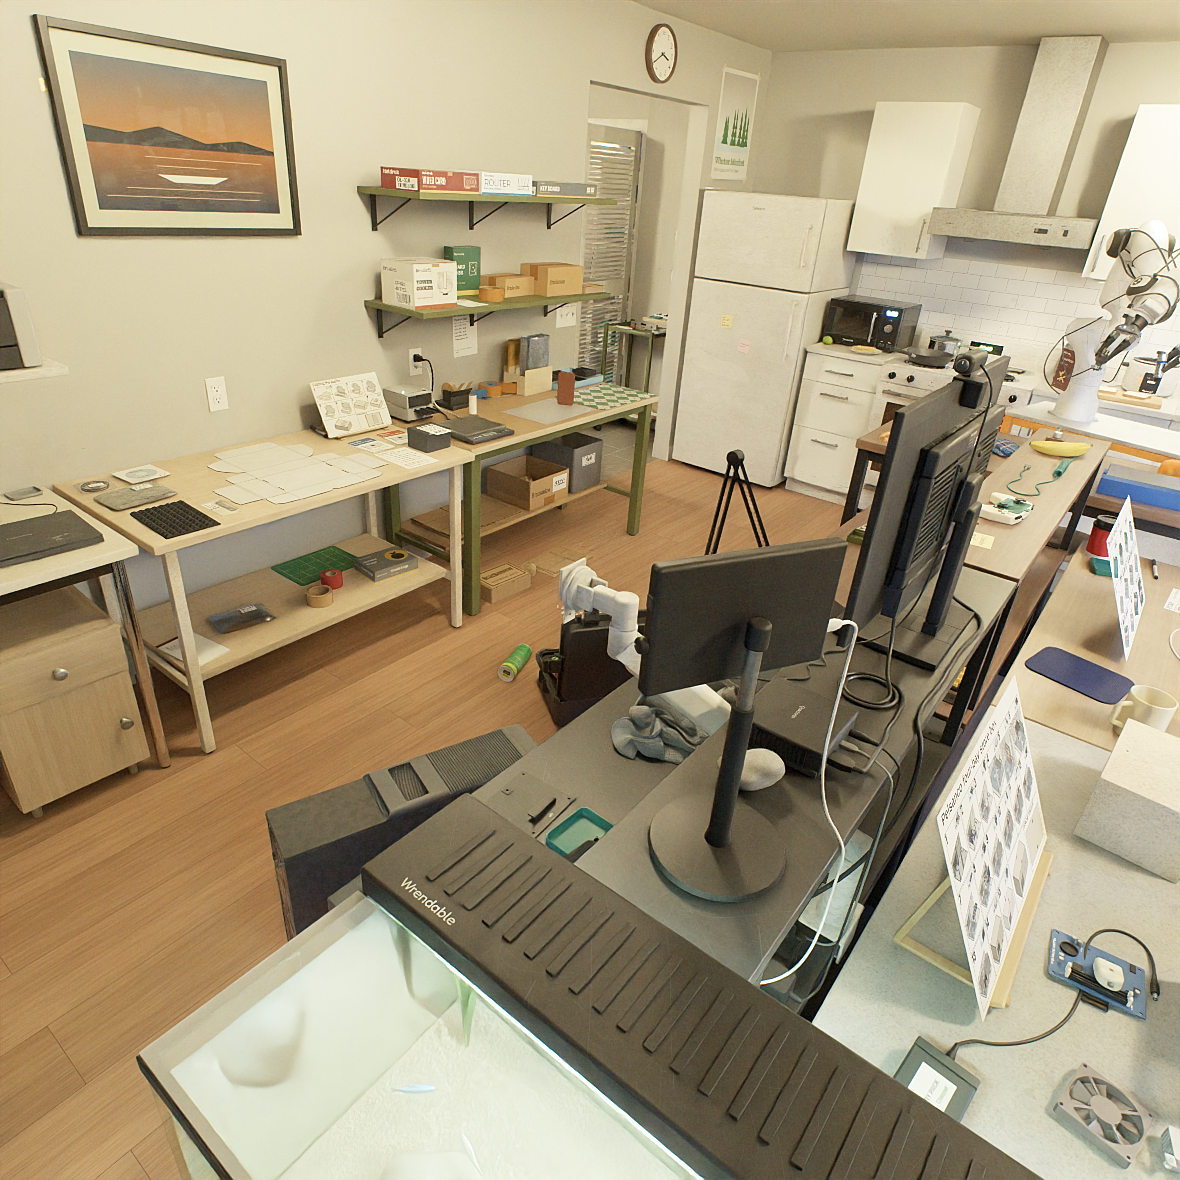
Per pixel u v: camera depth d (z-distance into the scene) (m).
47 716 2.085
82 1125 1.533
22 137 2.077
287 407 2.963
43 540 2.015
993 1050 0.976
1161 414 3.638
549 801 1.320
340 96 2.718
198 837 2.189
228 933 1.928
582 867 0.783
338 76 2.689
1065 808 1.379
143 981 1.804
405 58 2.862
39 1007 1.734
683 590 0.655
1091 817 1.296
